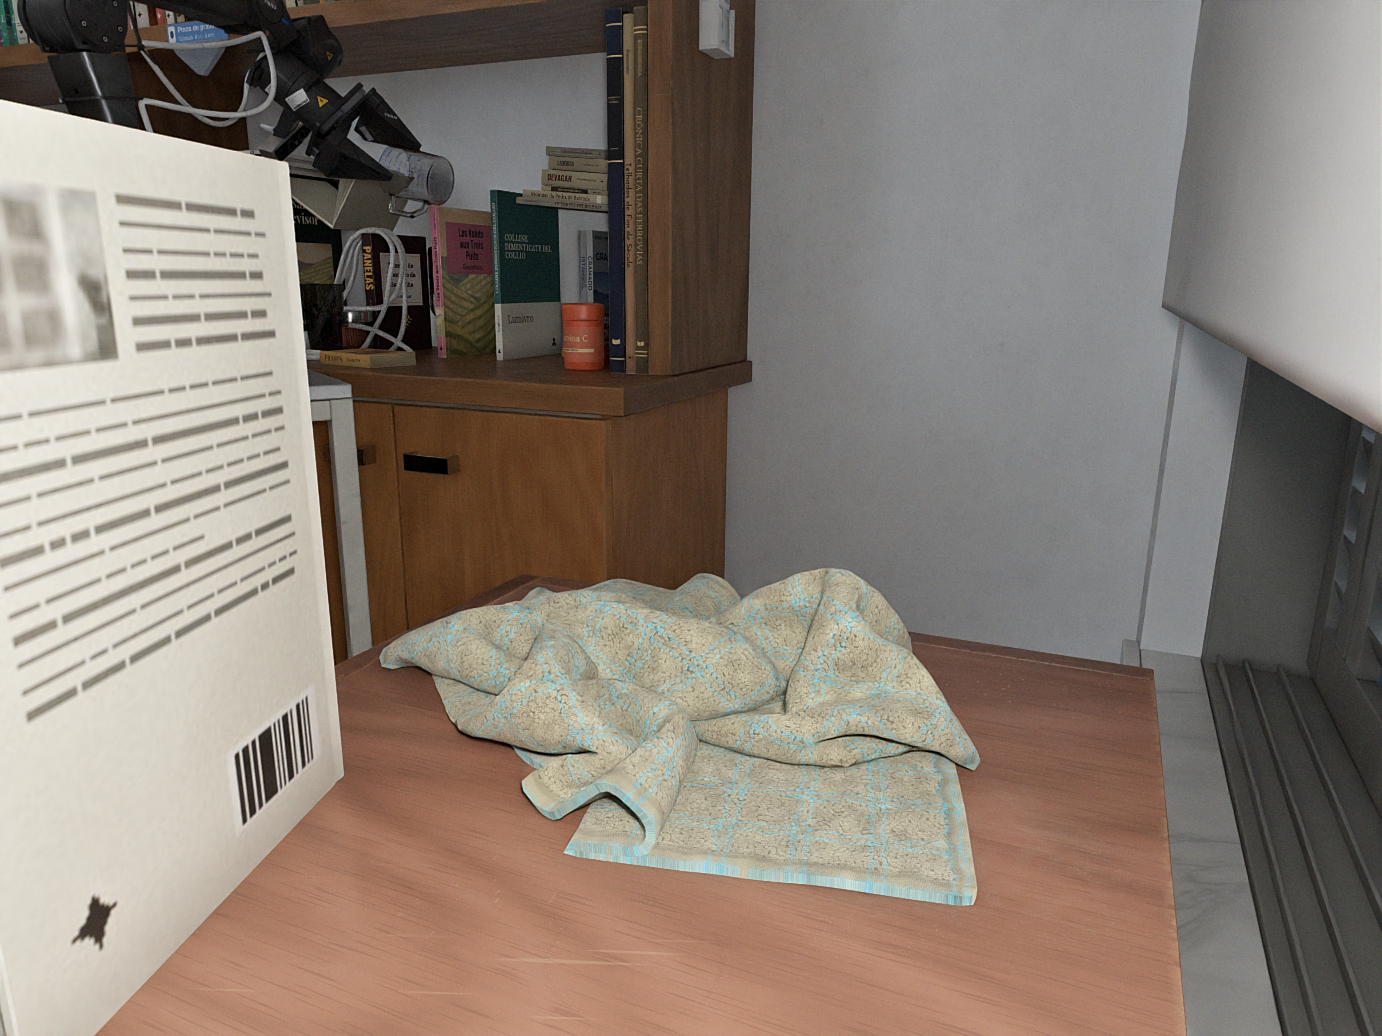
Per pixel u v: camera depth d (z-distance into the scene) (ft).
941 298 4.685
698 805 1.288
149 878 0.978
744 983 0.985
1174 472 4.084
